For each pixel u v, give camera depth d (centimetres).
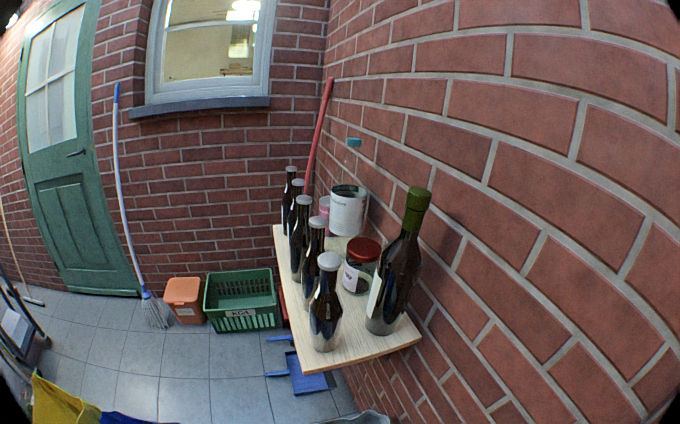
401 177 48.4
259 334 116.5
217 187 106.9
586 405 8.9
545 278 19.7
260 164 109.9
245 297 138.1
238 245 124.9
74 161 66.0
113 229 91.0
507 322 24.3
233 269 130.7
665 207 5.7
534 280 21.2
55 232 70.0
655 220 7.0
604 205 12.9
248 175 110.1
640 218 8.8
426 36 34.6
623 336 8.3
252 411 75.1
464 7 24.8
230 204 113.1
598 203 13.6
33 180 49.8
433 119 37.2
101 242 90.8
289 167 63.5
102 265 95.7
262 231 126.4
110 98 65.2
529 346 20.2
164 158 90.3
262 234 127.2
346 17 68.0
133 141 80.0
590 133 13.6
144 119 78.3
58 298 74.1
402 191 48.5
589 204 14.7
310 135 112.0
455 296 34.5
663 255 5.6
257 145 105.2
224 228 117.6
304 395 88.0
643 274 7.8
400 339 41.9
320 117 90.3
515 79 21.2
